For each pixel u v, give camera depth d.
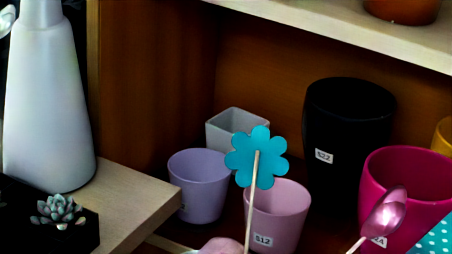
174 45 1.019
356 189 1.057
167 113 1.074
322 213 1.085
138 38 0.929
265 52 1.115
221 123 1.136
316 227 1.063
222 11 1.103
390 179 0.950
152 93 1.014
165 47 0.999
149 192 0.892
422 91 1.057
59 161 0.832
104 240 0.811
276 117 1.171
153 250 1.189
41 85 0.779
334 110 1.083
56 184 0.846
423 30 0.746
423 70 1.039
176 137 1.127
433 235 0.614
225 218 1.045
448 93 1.044
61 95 0.798
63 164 0.838
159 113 1.052
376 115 1.074
